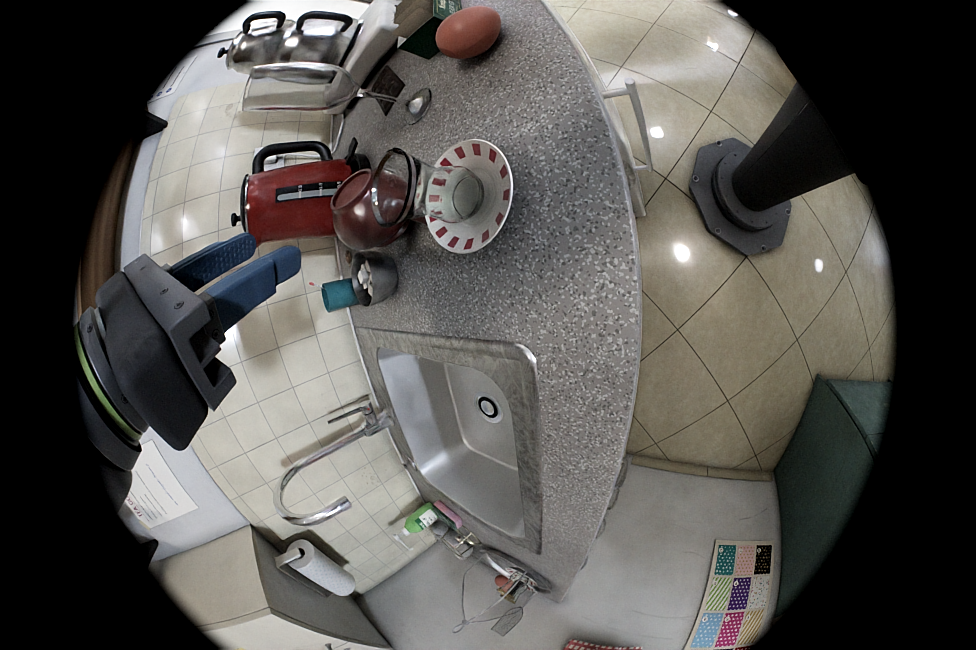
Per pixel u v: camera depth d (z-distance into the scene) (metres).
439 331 0.299
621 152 0.234
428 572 0.611
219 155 0.174
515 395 0.244
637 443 1.025
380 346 0.445
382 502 0.595
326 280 0.474
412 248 0.285
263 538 0.272
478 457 0.641
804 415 0.313
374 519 0.566
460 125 0.177
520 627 0.351
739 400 0.612
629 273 0.140
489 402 0.547
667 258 0.726
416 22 0.086
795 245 0.287
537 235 0.176
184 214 0.156
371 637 0.234
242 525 0.243
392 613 0.397
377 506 0.580
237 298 0.071
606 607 0.348
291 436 0.409
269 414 0.371
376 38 0.124
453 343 0.282
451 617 0.408
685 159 0.511
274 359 0.387
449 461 0.632
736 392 0.621
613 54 0.406
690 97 0.336
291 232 0.270
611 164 0.118
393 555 0.601
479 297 0.237
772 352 0.470
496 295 0.223
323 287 0.403
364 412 0.498
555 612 0.388
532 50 0.098
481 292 0.233
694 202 0.567
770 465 0.454
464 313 0.259
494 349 0.241
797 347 0.364
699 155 0.442
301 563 0.272
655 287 0.797
